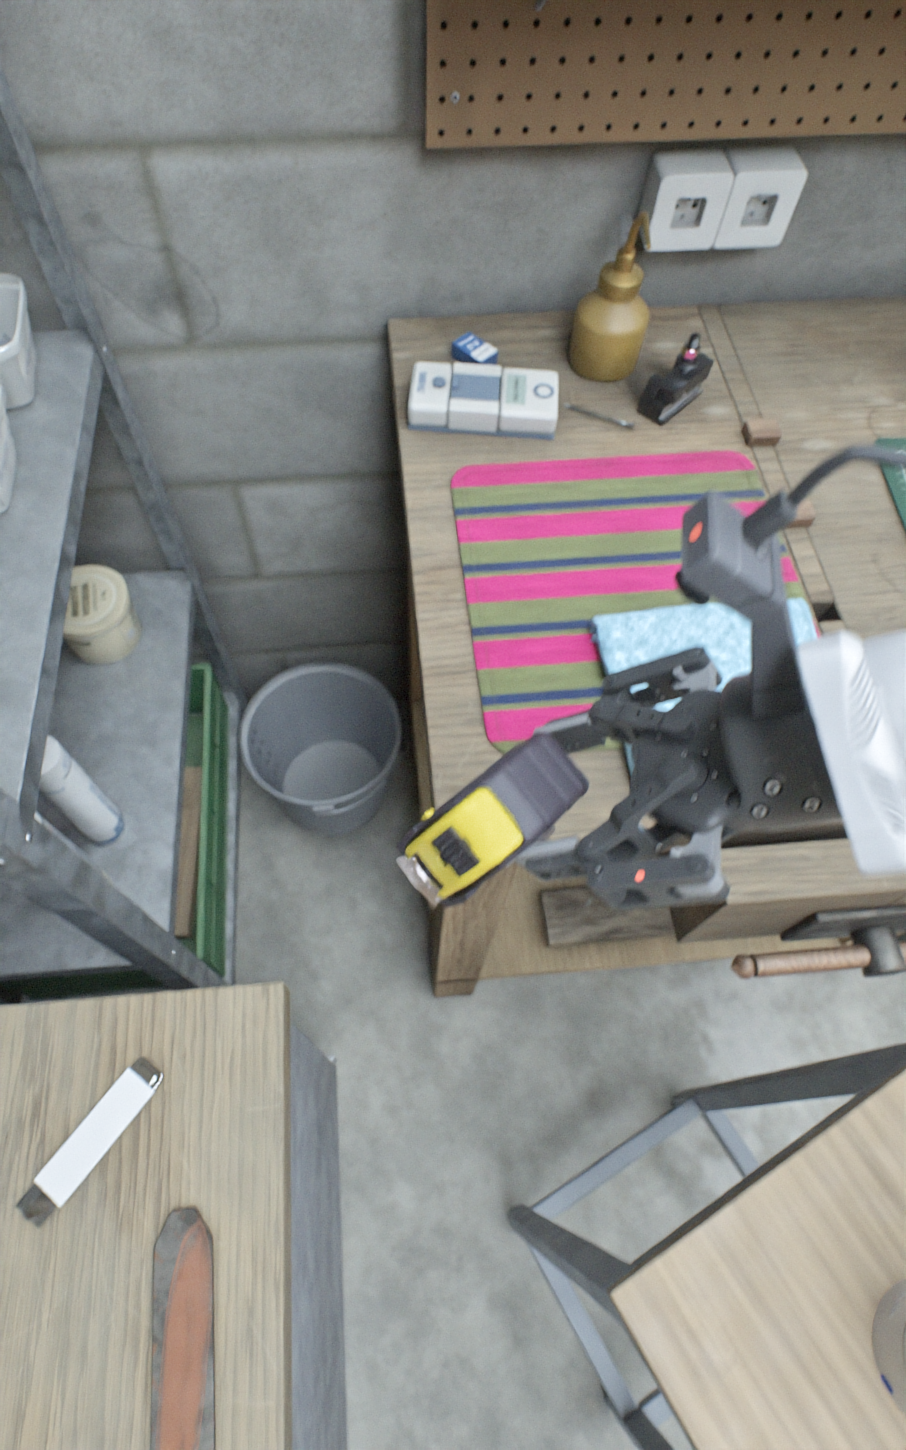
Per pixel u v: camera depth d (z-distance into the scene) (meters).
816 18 0.657
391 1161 1.281
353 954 1.433
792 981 1.420
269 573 1.283
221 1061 0.606
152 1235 0.554
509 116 0.701
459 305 0.902
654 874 0.353
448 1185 1.266
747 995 1.408
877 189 0.827
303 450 1.067
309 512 1.170
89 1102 0.592
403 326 0.889
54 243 0.740
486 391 0.797
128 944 0.834
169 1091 0.596
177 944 0.972
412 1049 1.360
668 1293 0.562
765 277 0.903
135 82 0.692
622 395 0.840
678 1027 1.381
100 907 0.733
